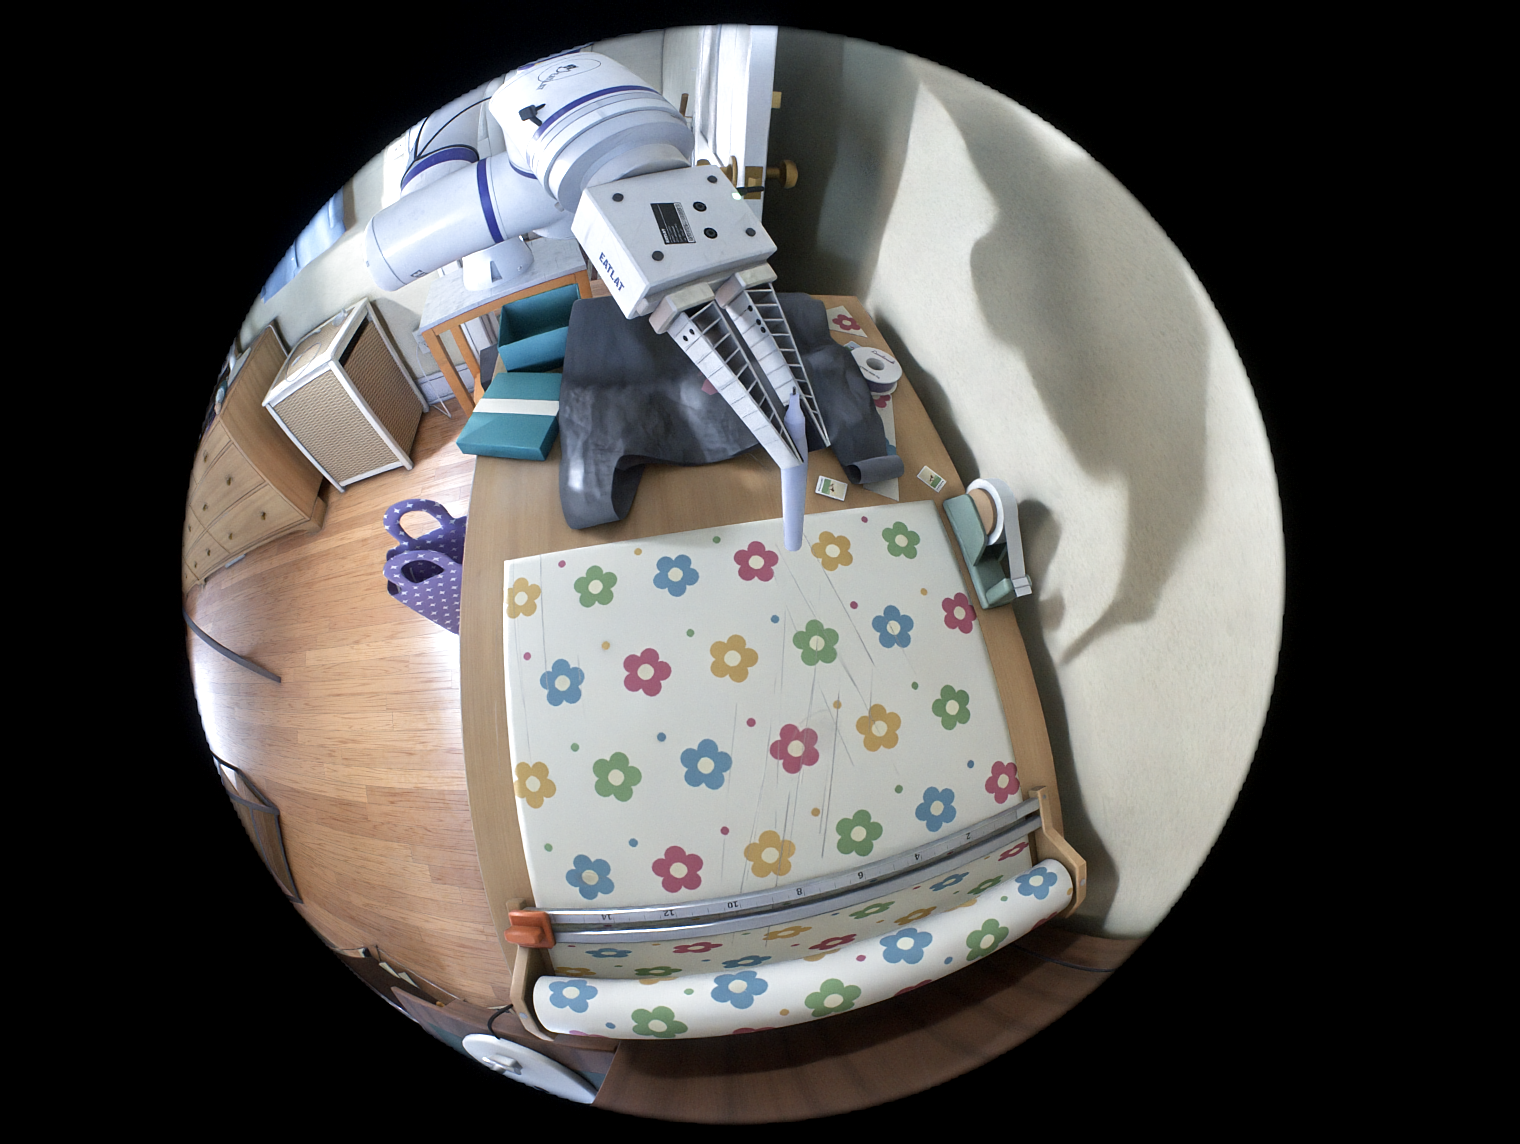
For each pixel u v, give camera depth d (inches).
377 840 33.60
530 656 14.40
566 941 10.06
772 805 12.82
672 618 15.15
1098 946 7.05
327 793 34.58
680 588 15.59
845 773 13.26
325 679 40.56
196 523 28.49
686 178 7.38
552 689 13.99
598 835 12.19
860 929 11.03
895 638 15.10
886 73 10.54
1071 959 7.55
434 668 42.66
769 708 14.06
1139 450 9.43
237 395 23.73
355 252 29.30
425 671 42.43
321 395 35.31
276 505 40.29
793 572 15.97
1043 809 11.93
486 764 12.81
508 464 17.56
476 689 13.81
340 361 41.98
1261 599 4.66
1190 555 7.95
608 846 12.06
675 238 7.44
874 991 8.20
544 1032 7.18
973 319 15.96
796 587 15.74
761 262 8.96
